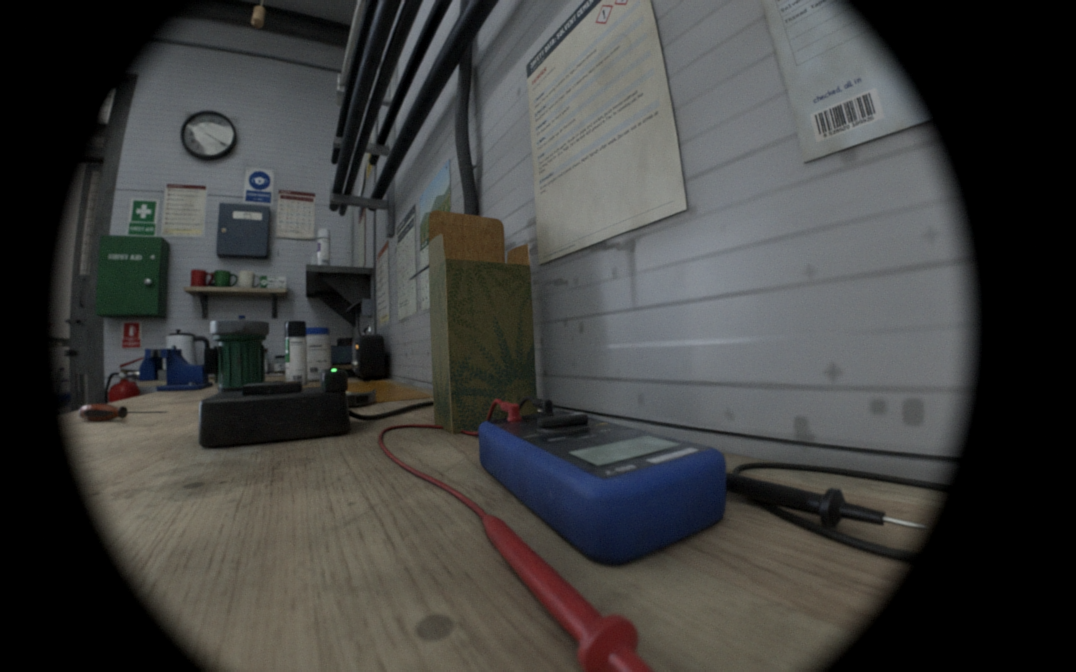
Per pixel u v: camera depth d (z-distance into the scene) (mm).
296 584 115
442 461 271
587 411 393
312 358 1177
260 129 1882
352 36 892
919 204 150
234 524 157
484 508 185
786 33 196
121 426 378
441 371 384
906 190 155
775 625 83
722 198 252
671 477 134
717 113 250
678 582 111
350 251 2134
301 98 2010
